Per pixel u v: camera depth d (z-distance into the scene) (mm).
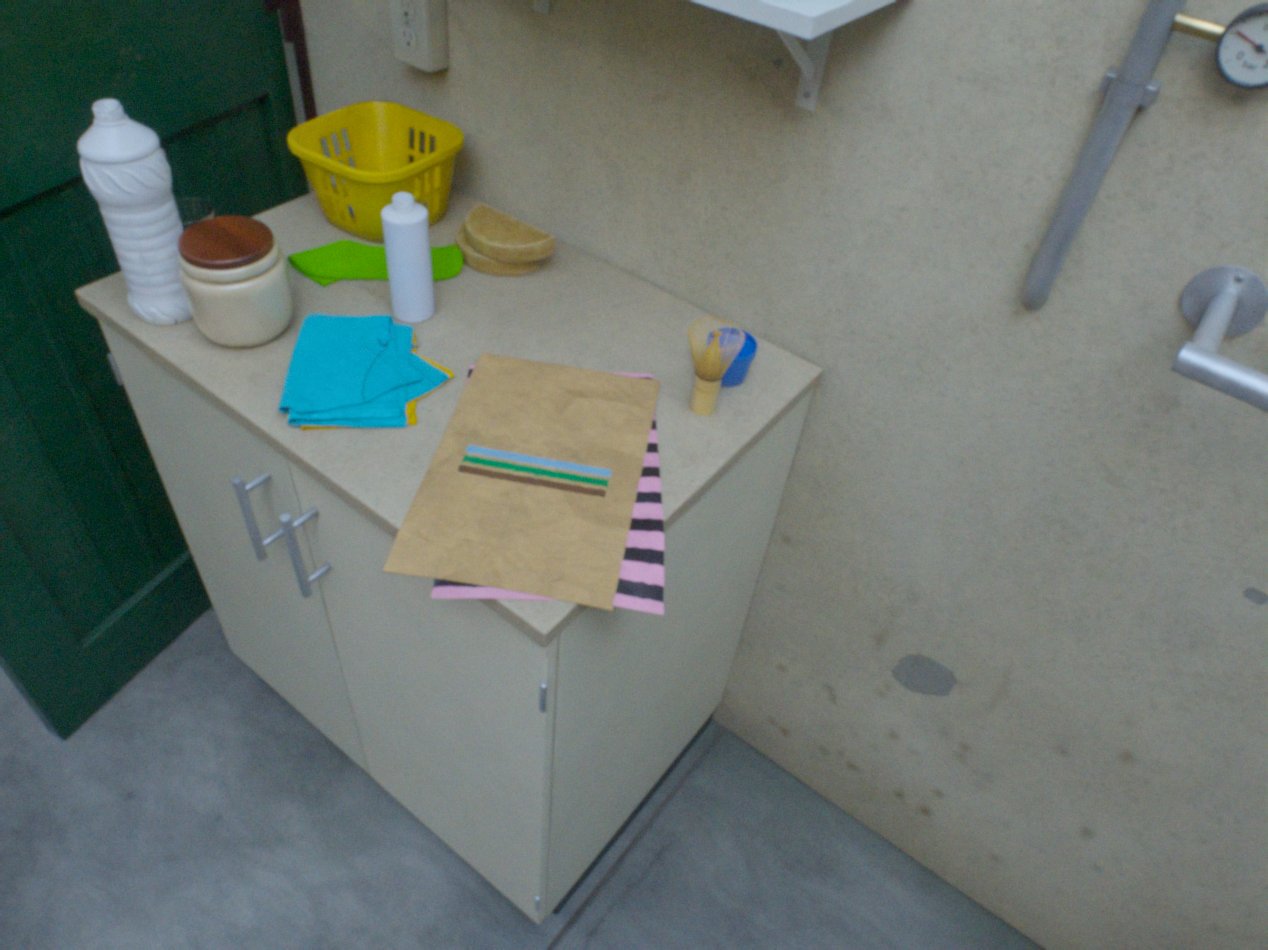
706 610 1256
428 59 1215
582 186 1218
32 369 1269
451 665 1013
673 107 1060
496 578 837
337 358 1018
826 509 1259
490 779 1141
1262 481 869
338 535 1015
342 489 908
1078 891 1357
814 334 1111
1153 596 1011
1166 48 731
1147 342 868
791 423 1143
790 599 1411
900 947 1465
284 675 1516
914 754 1425
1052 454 996
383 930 1413
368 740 1404
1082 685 1141
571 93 1144
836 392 1138
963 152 880
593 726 1082
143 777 1553
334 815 1538
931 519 1152
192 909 1407
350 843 1507
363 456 939
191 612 1763
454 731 1128
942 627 1241
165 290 1035
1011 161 857
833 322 1084
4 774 1531
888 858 1572
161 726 1624
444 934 1418
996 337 964
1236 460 874
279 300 1027
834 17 706
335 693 1377
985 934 1491
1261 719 1006
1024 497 1048
